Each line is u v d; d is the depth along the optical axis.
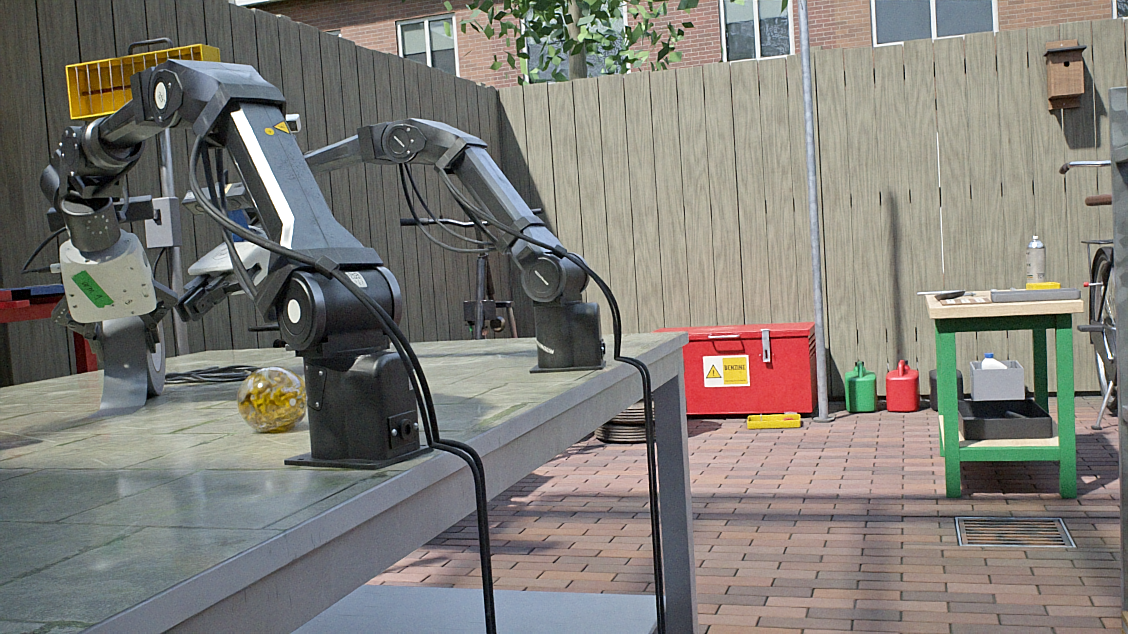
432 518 0.845
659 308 5.661
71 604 0.506
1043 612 2.309
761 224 5.451
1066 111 4.953
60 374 2.752
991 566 2.657
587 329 1.361
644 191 5.628
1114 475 3.483
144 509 0.707
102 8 2.947
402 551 0.792
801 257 5.404
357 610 1.932
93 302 1.253
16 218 2.514
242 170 0.884
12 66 2.635
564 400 1.157
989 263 5.125
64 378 1.745
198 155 0.883
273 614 0.627
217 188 1.489
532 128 5.791
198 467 0.851
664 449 1.830
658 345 1.629
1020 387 4.781
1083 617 2.263
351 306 0.818
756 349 5.039
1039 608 2.337
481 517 0.805
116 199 1.308
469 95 5.470
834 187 5.321
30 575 0.561
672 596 1.849
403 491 0.777
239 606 0.595
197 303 1.427
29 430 1.135
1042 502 3.219
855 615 2.381
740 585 2.652
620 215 5.682
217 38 3.451
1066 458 3.231
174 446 0.965
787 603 2.493
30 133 2.685
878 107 5.220
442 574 2.913
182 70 0.920
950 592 2.492
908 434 4.446
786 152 5.379
